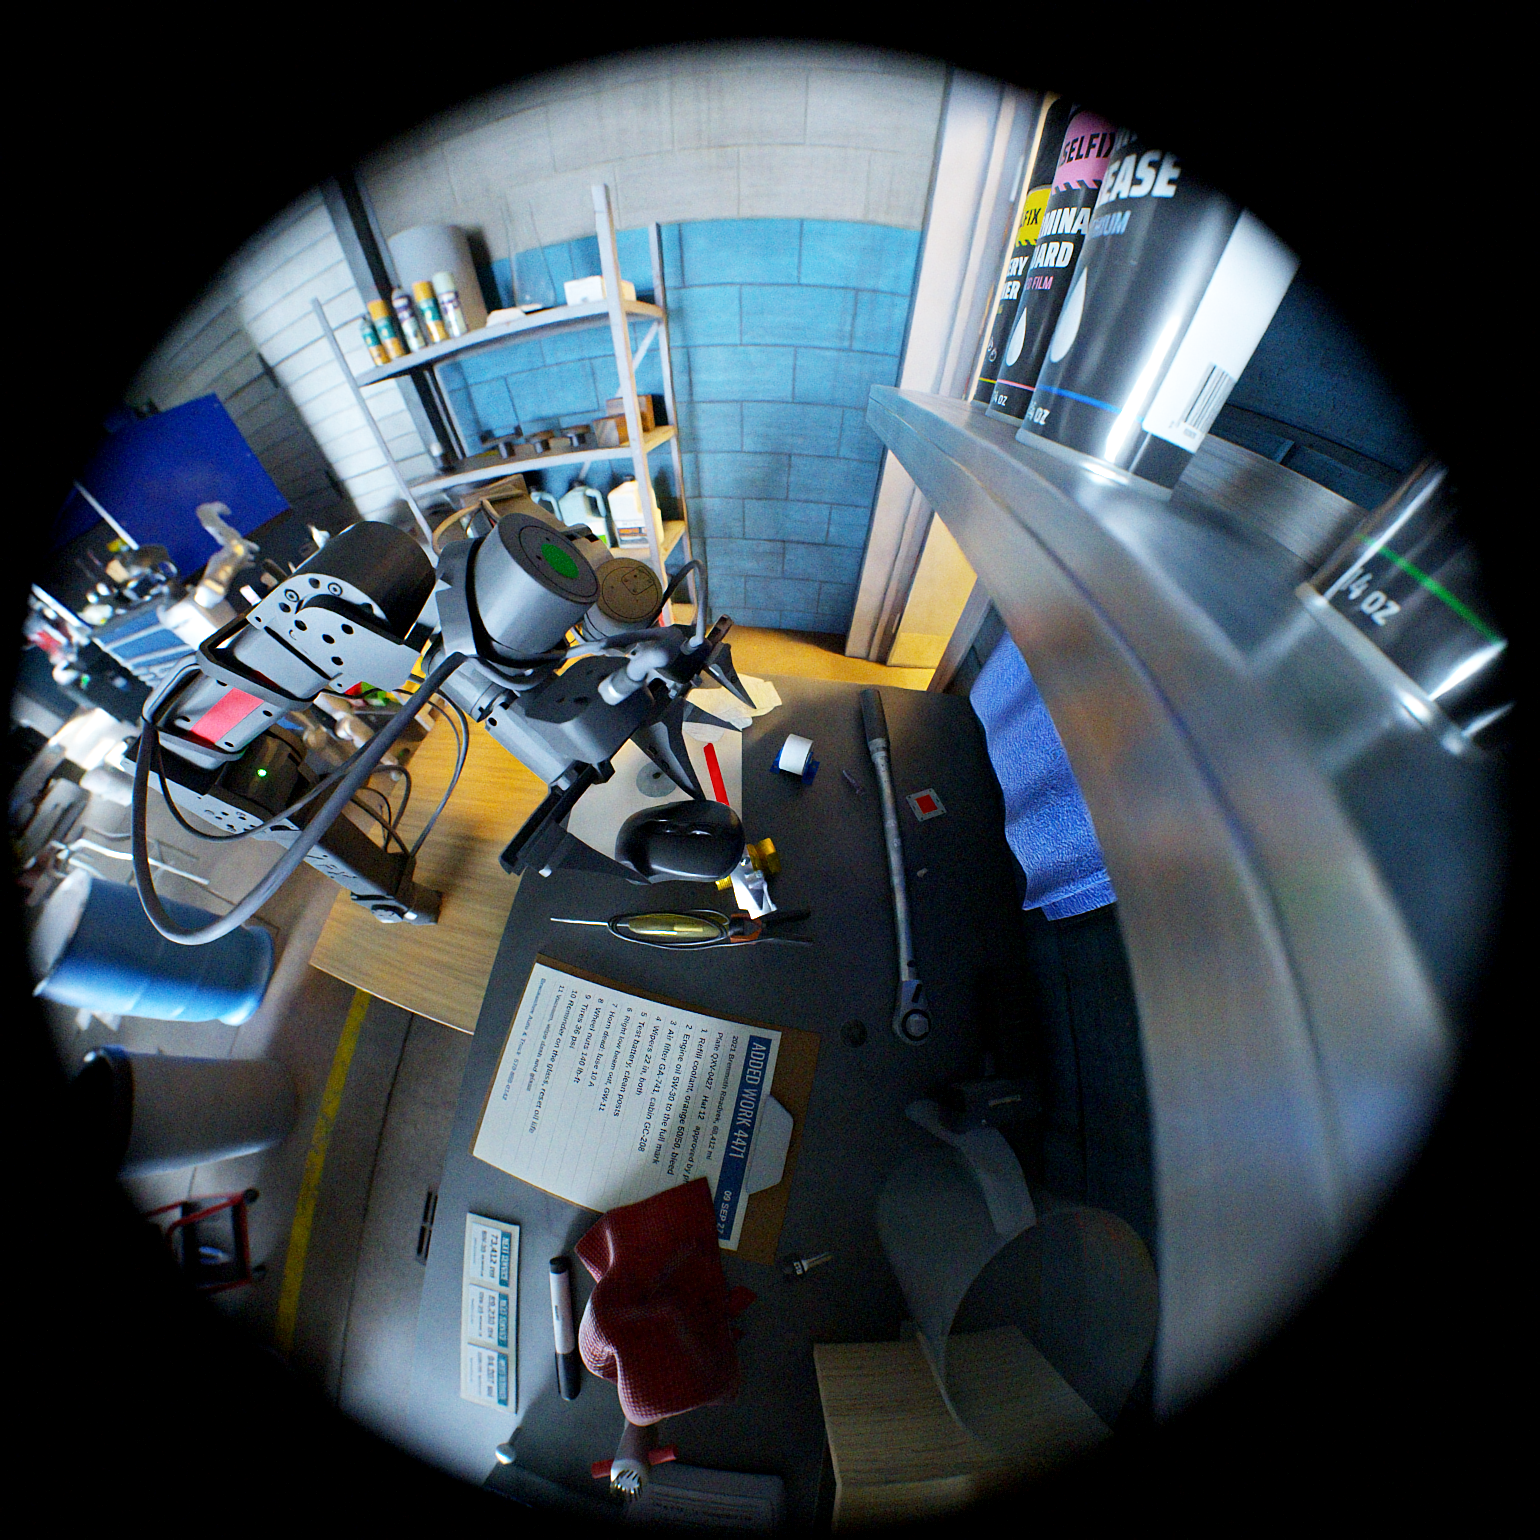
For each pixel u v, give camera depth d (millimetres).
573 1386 137
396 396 940
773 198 558
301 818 227
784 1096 303
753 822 461
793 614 2005
